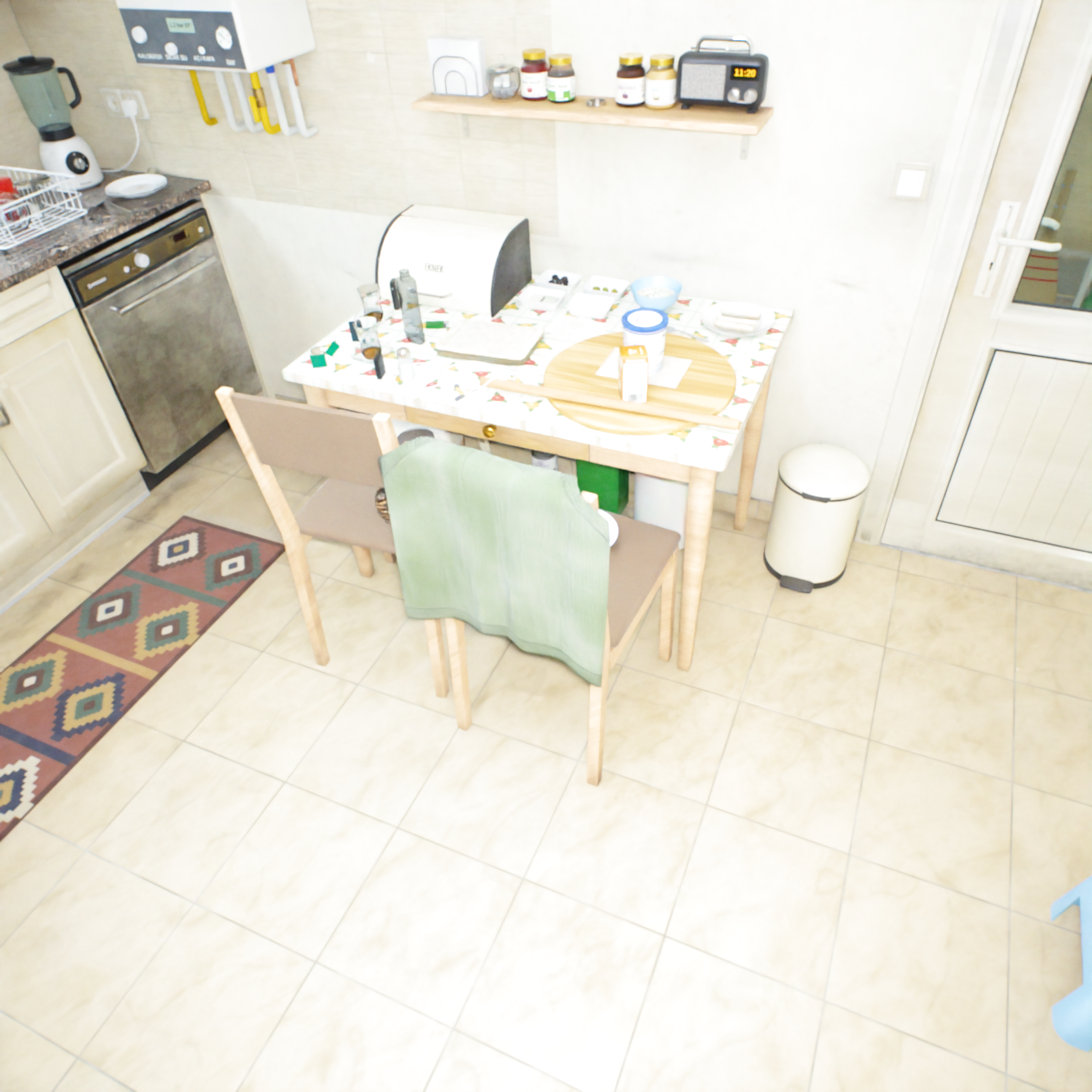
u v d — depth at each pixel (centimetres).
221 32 206.5
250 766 209.0
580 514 140.7
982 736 206.2
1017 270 195.3
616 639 175.2
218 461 310.9
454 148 233.2
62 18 258.6
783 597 245.1
